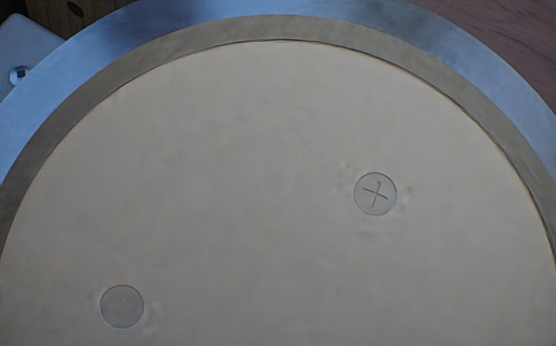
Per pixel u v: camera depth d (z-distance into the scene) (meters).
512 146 0.167
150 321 0.163
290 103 0.167
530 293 0.166
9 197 0.162
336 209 0.166
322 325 0.164
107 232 0.163
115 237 0.163
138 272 0.163
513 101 0.169
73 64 0.166
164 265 0.163
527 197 0.167
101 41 0.167
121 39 0.167
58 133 0.164
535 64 0.472
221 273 0.164
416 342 0.164
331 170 0.166
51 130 0.164
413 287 0.165
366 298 0.165
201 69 0.166
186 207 0.164
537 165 0.167
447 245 0.166
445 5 0.483
